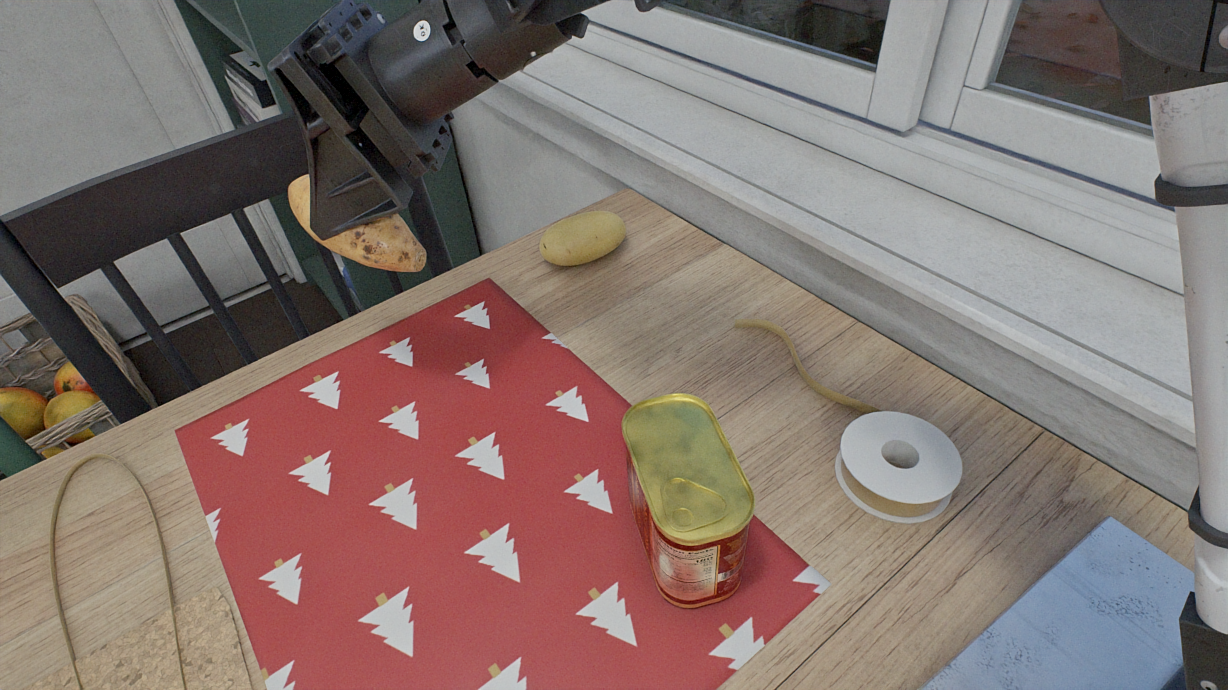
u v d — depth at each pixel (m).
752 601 0.405
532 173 1.052
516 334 0.600
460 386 0.558
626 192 0.765
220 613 0.424
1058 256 0.542
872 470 0.439
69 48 1.454
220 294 1.921
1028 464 0.461
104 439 0.546
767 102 0.730
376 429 0.530
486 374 0.566
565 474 0.484
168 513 0.487
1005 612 0.380
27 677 0.406
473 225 1.389
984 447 0.474
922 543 0.424
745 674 0.375
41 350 1.614
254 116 1.451
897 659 0.375
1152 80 0.168
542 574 0.429
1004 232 0.571
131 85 1.554
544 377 0.558
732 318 0.594
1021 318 0.493
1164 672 0.351
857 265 0.571
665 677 0.377
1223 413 0.205
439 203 1.275
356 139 0.379
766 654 0.382
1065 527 0.425
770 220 0.631
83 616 0.433
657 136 0.752
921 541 0.425
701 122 0.767
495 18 0.327
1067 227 0.539
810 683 0.369
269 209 1.811
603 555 0.435
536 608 0.412
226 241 1.855
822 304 0.598
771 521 0.444
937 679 0.357
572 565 0.432
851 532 0.434
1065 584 0.389
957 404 0.504
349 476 0.498
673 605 0.407
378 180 0.387
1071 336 0.476
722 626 0.396
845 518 0.441
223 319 0.723
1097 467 0.455
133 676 0.399
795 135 0.720
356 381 0.572
